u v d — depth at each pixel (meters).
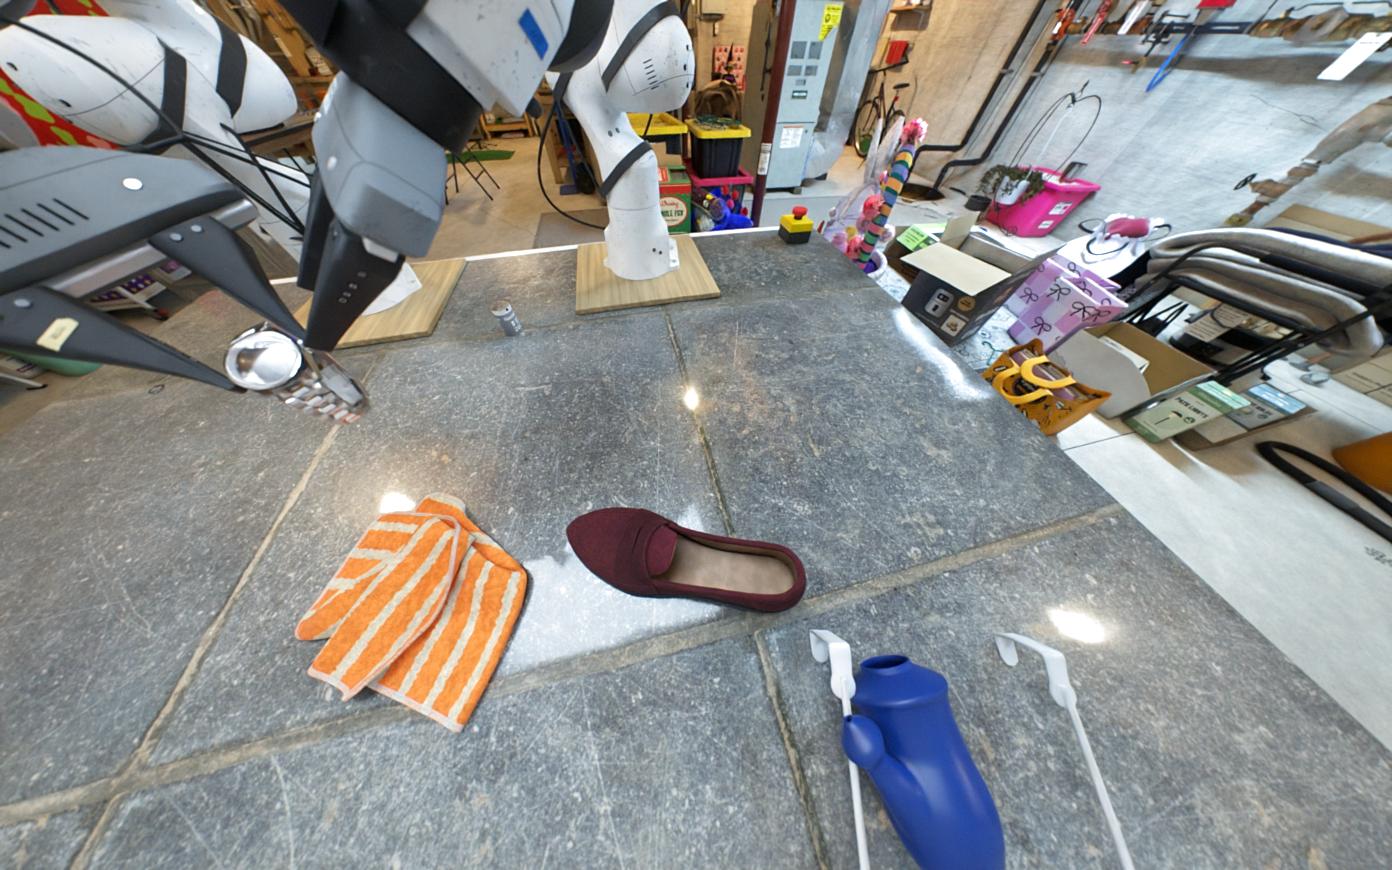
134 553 0.330
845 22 2.440
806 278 0.714
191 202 0.164
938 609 0.305
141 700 0.255
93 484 0.382
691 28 4.507
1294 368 1.597
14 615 0.291
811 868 0.206
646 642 0.289
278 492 0.379
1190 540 1.028
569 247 0.818
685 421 0.454
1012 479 0.395
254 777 0.229
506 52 0.131
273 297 0.179
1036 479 0.395
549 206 3.008
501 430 0.442
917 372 0.520
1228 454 1.249
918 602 0.309
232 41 0.381
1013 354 1.367
